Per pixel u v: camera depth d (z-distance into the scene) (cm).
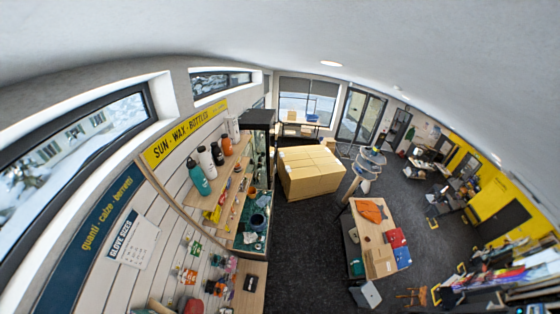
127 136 31.4
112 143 24.4
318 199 273.9
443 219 194.9
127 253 18.6
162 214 41.8
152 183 36.7
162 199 42.7
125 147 28.5
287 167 237.7
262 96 240.8
